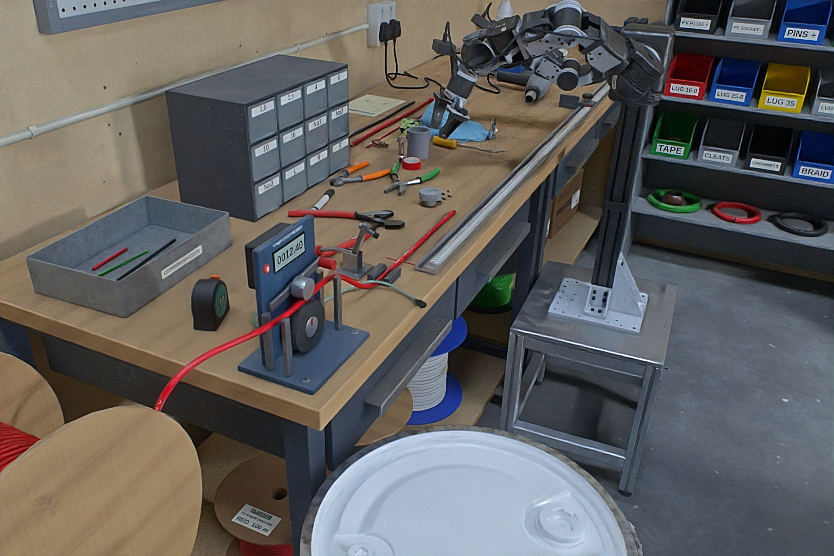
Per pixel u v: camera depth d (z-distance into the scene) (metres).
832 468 2.212
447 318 1.427
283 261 1.026
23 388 0.977
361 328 1.177
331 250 1.344
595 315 2.016
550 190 2.134
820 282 3.248
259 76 1.584
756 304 3.063
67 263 1.299
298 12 2.053
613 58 1.547
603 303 2.043
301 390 1.026
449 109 1.625
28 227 1.414
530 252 2.120
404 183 1.702
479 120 2.194
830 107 2.683
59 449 0.726
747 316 2.976
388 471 1.111
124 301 1.169
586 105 2.301
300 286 1.038
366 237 1.451
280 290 1.040
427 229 1.511
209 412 1.222
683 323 2.915
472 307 2.622
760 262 3.351
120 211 1.394
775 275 3.294
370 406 1.234
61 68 1.398
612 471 2.175
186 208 1.425
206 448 1.959
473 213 1.567
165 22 1.611
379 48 2.534
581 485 1.099
